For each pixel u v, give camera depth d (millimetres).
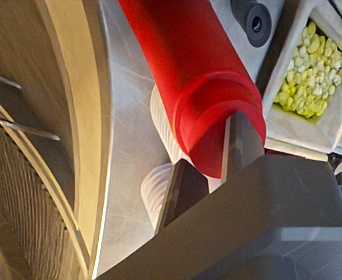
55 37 432
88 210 537
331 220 61
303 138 557
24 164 762
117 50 302
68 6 374
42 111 696
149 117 357
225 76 121
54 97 621
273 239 56
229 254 59
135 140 366
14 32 628
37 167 691
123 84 320
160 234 79
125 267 83
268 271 56
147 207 414
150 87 335
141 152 383
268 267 57
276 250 58
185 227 73
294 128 555
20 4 560
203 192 136
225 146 107
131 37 301
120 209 426
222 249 61
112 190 396
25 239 938
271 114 513
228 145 106
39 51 587
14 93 769
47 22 432
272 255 59
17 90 751
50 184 666
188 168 132
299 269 66
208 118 116
